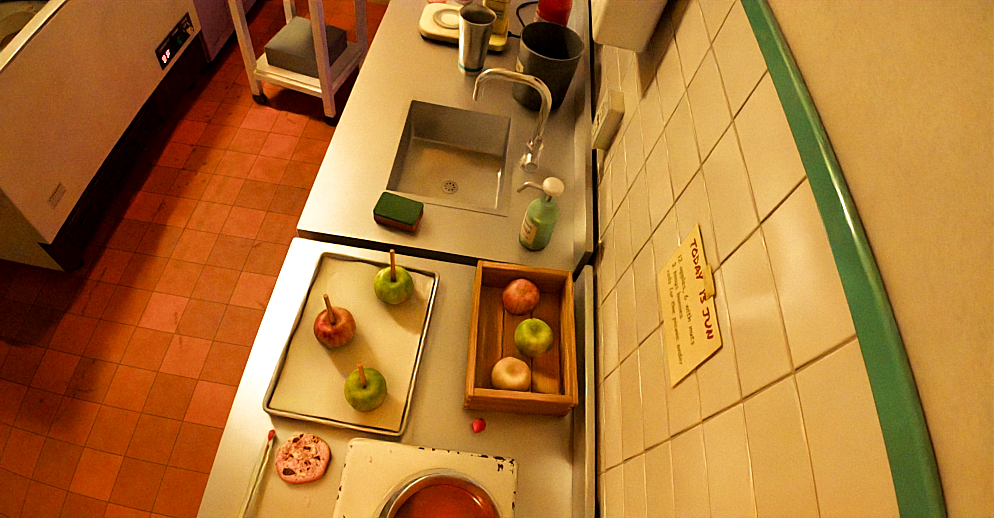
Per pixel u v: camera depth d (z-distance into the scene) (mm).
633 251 836
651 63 897
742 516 428
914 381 291
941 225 288
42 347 1623
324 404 852
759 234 484
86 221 1720
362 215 1084
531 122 1334
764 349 446
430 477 632
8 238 1520
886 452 289
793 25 481
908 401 281
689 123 692
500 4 1386
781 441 399
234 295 1871
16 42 1234
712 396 520
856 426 323
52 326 1670
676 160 718
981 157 263
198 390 1662
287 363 879
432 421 876
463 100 1337
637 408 712
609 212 1013
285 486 779
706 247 588
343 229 1057
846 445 328
